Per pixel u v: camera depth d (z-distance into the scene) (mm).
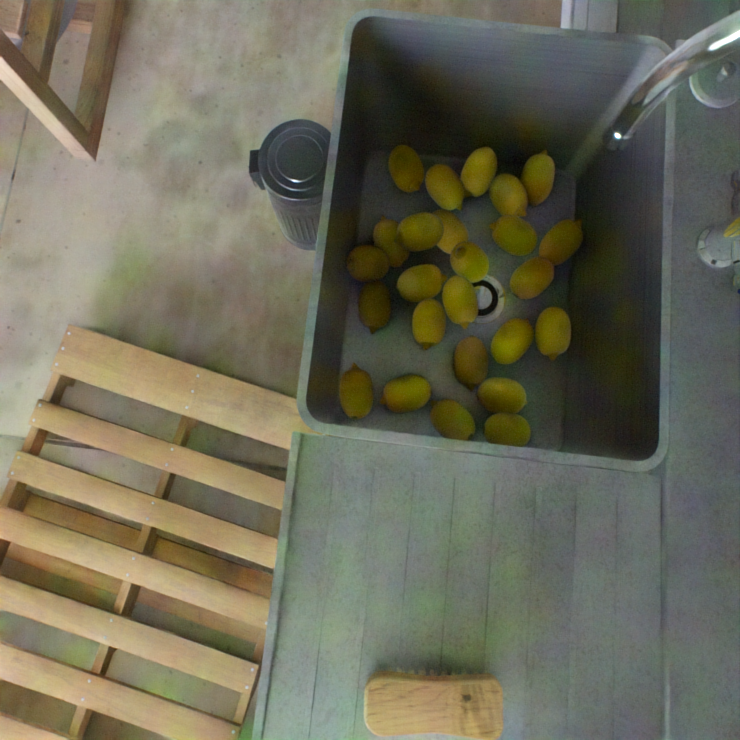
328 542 622
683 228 684
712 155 701
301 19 1755
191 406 1431
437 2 1770
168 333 1578
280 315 1590
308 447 642
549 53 758
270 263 1616
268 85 1715
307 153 1336
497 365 944
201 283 1604
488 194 998
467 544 625
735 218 618
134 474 1510
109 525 1469
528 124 898
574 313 938
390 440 636
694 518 625
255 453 1523
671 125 708
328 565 618
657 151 721
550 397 936
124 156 1670
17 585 1354
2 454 1516
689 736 587
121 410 1539
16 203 1641
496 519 628
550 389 938
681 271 674
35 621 1445
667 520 625
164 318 1585
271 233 1632
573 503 634
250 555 1370
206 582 1358
